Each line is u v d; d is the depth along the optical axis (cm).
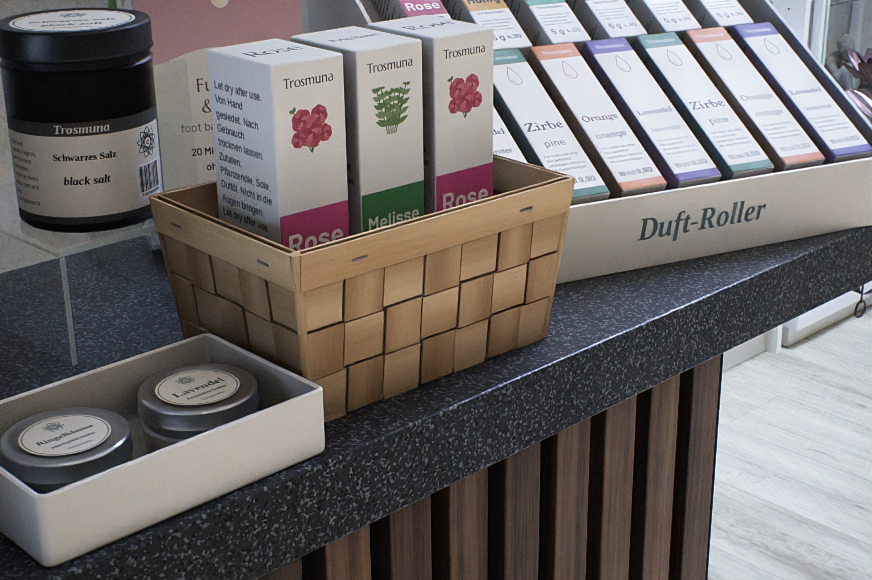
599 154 77.0
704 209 77.7
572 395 66.7
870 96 137.7
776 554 235.9
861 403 291.4
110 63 63.0
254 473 54.1
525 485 70.9
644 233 76.3
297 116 57.4
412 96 61.4
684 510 83.1
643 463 79.0
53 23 64.2
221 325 61.7
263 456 54.2
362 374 59.7
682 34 87.3
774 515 248.2
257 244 56.3
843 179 81.7
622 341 68.5
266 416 53.7
